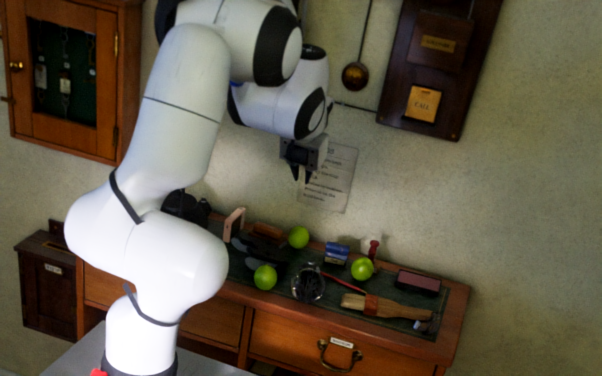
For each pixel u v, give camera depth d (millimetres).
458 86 1608
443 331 1650
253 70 1018
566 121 1597
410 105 1650
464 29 1511
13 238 2287
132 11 1726
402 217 1832
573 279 1776
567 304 1814
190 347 2249
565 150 1628
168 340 1113
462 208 1771
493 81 1601
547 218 1719
